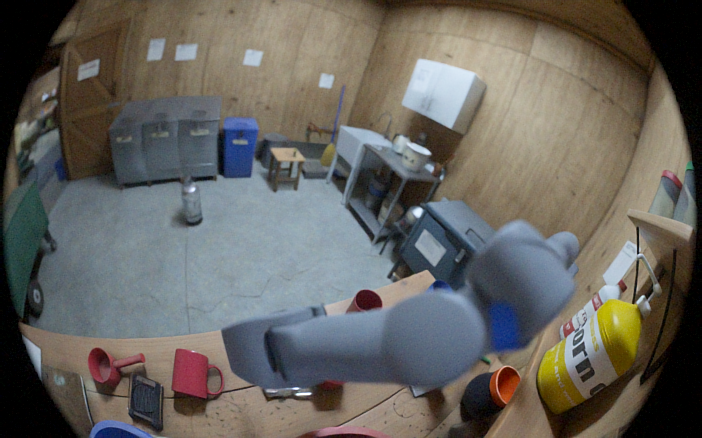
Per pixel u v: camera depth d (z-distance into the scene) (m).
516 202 1.484
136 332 0.798
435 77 1.695
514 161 1.454
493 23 1.197
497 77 1.396
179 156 1.870
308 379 0.167
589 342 0.148
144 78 1.425
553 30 0.719
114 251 1.090
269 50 2.137
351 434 0.224
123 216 1.379
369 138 2.876
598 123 0.709
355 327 0.151
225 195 2.197
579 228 0.996
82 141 1.088
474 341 0.095
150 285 1.102
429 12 1.753
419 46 2.038
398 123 2.558
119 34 0.695
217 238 1.712
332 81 2.860
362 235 2.401
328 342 0.153
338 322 0.166
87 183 1.334
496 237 0.118
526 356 0.620
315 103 2.992
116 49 0.811
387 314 0.147
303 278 1.713
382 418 0.369
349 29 2.360
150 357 0.284
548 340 0.307
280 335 0.178
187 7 1.142
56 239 0.639
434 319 0.115
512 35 1.097
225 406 0.292
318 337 0.162
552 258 0.093
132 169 1.566
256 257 1.716
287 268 1.739
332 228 2.339
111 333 0.659
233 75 2.134
